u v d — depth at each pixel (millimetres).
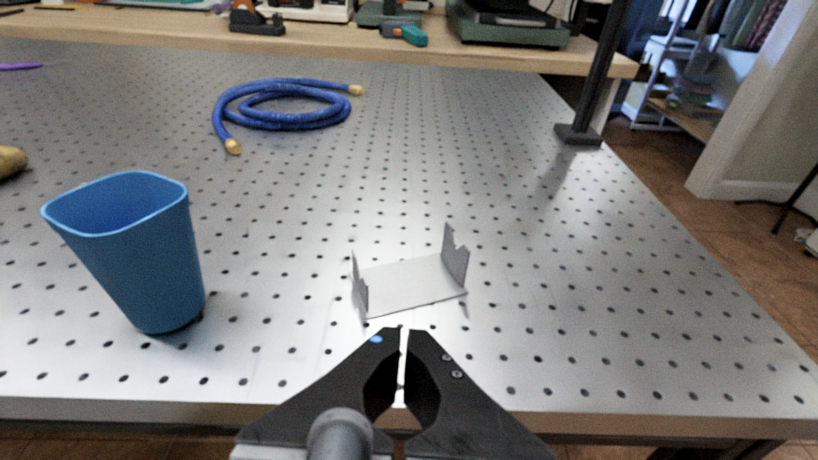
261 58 881
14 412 246
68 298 294
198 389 243
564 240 394
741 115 1867
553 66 1028
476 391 131
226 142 491
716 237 1821
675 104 2497
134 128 542
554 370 270
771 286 1564
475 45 1093
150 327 263
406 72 864
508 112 694
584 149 583
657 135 2843
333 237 374
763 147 1950
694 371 277
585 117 592
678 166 2432
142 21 1066
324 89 732
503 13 1043
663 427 262
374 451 100
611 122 3005
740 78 2496
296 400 118
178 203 233
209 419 253
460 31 1078
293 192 434
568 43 1208
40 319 277
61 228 207
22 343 261
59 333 269
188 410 246
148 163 466
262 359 263
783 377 278
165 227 231
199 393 241
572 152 571
